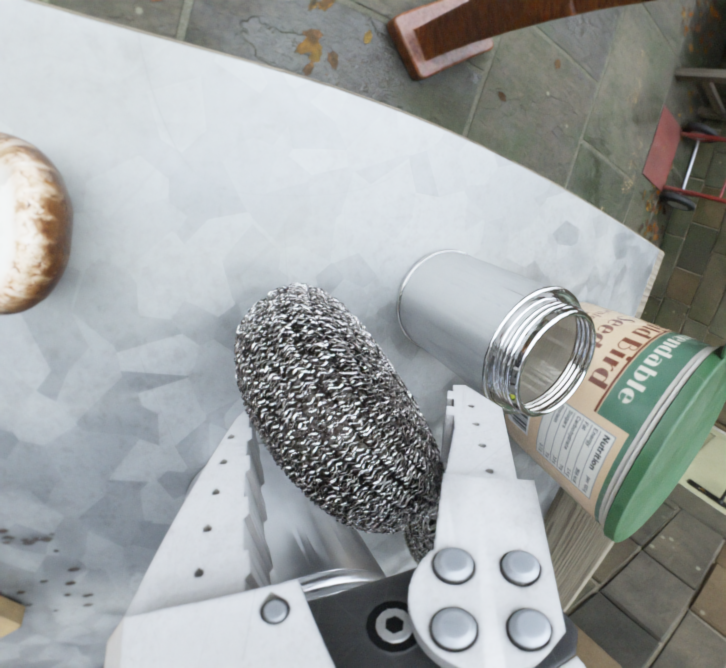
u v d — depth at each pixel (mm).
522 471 345
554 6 404
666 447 180
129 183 75
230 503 59
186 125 79
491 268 153
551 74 1002
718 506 1051
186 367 116
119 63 56
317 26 551
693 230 1878
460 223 174
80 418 90
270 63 542
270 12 476
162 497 127
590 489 206
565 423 213
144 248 88
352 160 124
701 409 203
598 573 650
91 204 69
